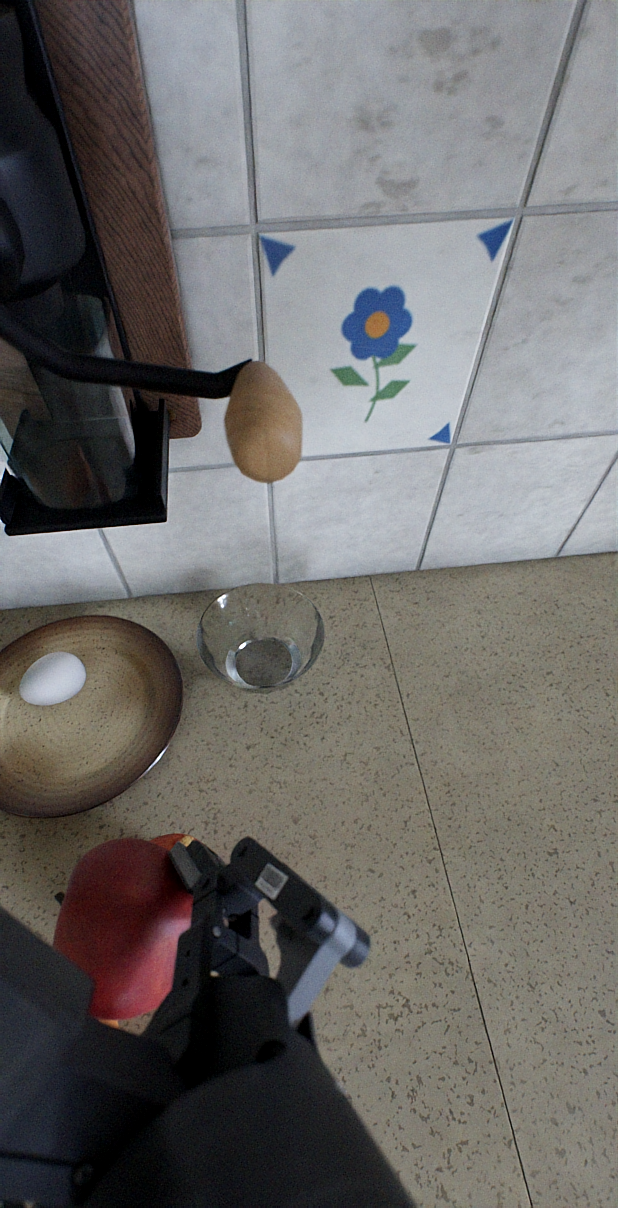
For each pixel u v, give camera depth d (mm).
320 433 389
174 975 163
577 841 393
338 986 345
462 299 320
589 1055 323
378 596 524
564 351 356
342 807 409
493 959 352
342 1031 332
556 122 256
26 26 198
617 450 434
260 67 230
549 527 504
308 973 147
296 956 152
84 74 215
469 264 305
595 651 484
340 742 439
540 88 245
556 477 451
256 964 179
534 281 316
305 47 226
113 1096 111
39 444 323
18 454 303
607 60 240
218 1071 135
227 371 192
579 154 267
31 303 213
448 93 243
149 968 201
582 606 513
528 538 514
